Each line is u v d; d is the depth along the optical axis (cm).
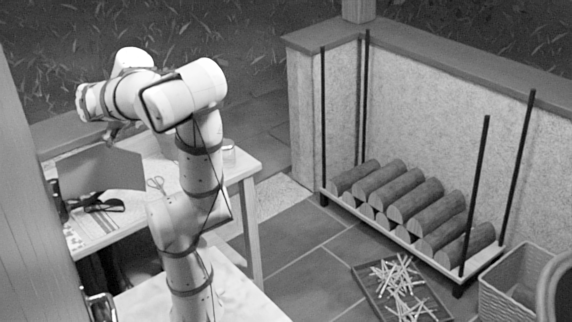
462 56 271.4
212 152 132.7
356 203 303.7
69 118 240.0
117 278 235.4
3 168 70.0
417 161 308.5
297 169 342.3
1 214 60.1
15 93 110.3
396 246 298.6
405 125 305.1
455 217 282.6
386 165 306.4
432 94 282.1
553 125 237.5
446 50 277.8
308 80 300.0
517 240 275.8
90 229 192.7
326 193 318.6
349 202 306.5
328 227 313.2
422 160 305.2
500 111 255.1
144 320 171.2
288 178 352.0
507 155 261.3
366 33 291.2
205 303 164.0
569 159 237.8
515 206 268.9
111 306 135.6
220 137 133.6
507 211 264.6
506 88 245.8
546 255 257.2
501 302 240.7
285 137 391.5
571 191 242.8
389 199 287.9
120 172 194.8
